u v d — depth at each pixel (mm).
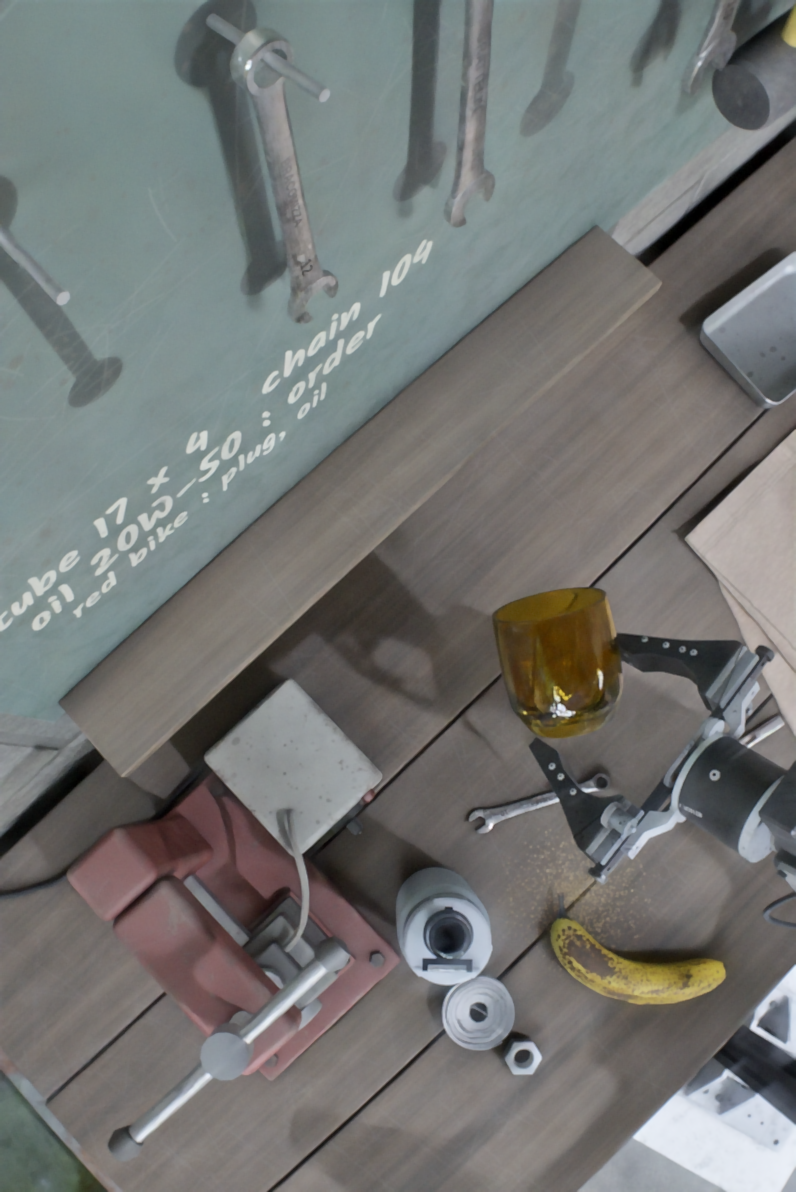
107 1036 806
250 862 823
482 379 694
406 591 891
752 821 474
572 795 551
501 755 860
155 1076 800
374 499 674
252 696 870
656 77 562
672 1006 814
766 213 979
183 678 648
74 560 492
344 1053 805
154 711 643
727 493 912
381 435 684
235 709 868
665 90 593
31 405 353
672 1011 813
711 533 891
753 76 552
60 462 404
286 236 341
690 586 893
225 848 825
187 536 594
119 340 366
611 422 927
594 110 534
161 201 316
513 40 401
